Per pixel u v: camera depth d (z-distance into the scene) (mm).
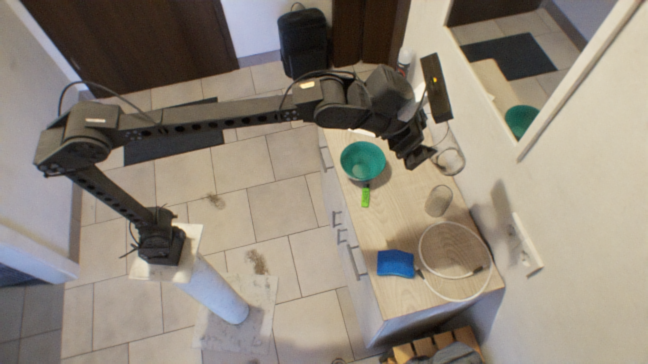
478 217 1138
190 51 2411
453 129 1164
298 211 2131
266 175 2247
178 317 1876
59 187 2019
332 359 1768
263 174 2250
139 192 2216
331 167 1367
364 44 2501
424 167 1243
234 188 2211
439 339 1340
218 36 2369
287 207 2144
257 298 1898
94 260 2027
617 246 659
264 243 2047
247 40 2488
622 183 620
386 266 1062
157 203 2179
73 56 2232
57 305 1918
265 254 2018
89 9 2023
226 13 2286
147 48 2315
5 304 1926
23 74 1924
